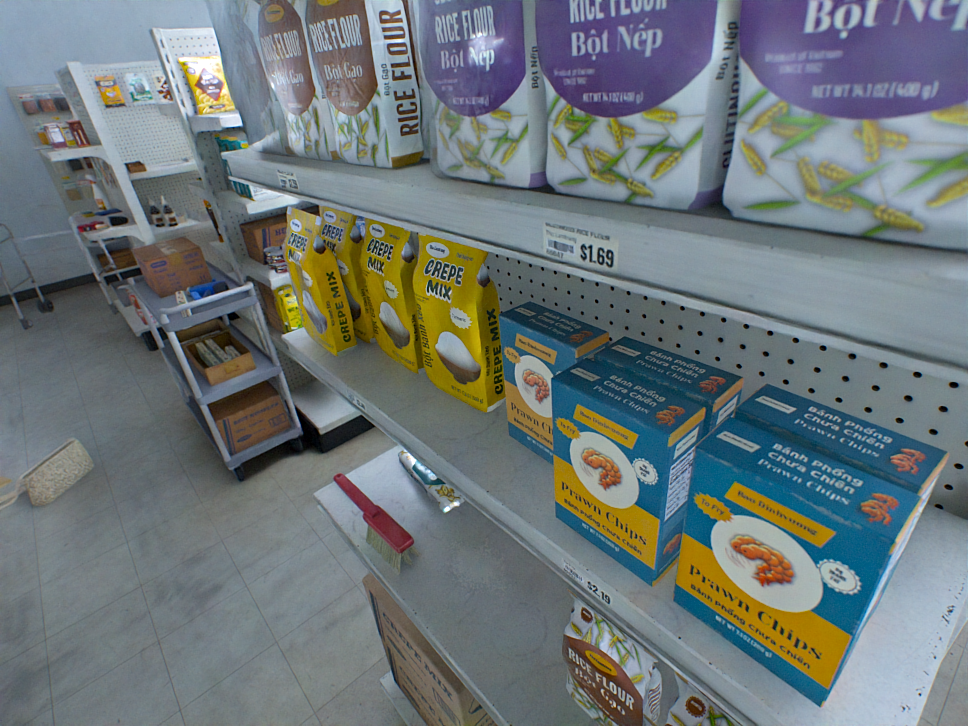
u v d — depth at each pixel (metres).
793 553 0.305
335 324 0.791
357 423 2.656
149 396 3.239
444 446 0.603
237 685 1.623
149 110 3.690
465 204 0.369
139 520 2.295
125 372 3.553
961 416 0.442
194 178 4.008
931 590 0.399
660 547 0.399
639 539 0.409
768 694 0.346
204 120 1.930
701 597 0.382
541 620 0.781
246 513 2.274
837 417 0.342
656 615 0.401
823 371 0.515
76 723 1.566
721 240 0.238
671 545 0.414
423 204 0.420
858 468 0.308
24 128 4.694
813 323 0.227
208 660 1.702
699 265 0.257
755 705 0.346
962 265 0.189
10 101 4.580
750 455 0.318
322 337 0.824
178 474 2.549
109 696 1.628
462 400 0.677
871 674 0.351
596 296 0.705
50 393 3.387
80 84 3.076
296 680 1.620
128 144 3.674
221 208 2.240
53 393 3.384
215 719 1.541
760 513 0.312
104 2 4.771
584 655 0.596
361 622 1.772
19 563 2.139
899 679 0.347
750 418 0.354
